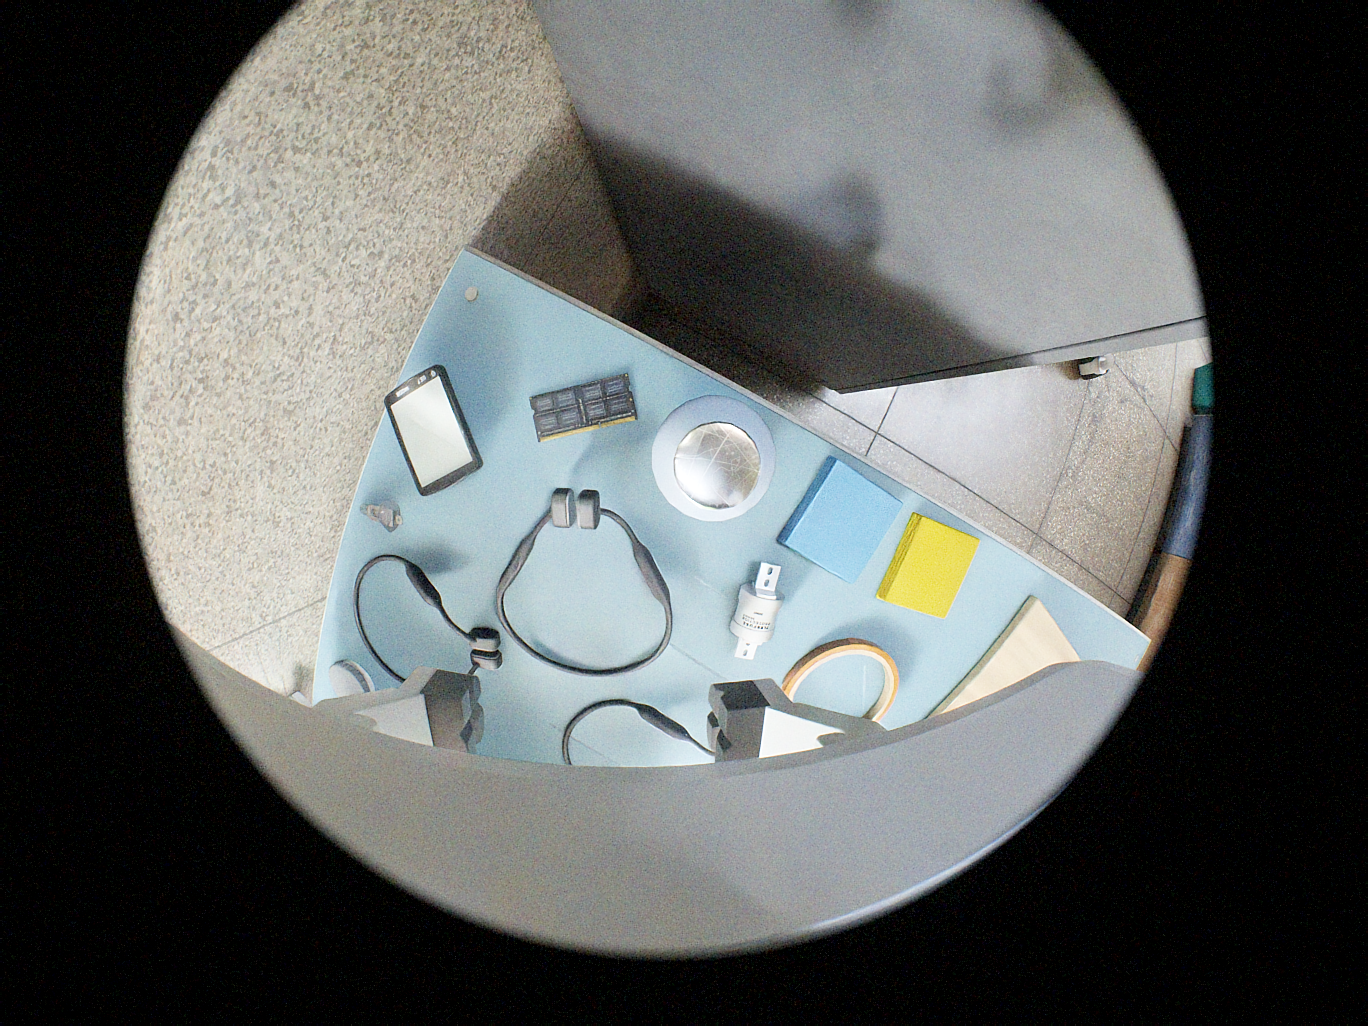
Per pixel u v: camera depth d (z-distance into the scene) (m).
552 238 0.515
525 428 0.320
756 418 0.252
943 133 0.188
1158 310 0.155
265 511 0.246
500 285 0.323
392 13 0.152
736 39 0.203
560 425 0.316
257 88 0.105
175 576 0.145
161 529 0.133
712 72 0.243
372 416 0.349
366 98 0.182
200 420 0.163
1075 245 0.185
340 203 0.212
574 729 0.314
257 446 0.222
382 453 0.325
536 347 0.320
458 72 0.235
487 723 0.317
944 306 0.367
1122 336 0.210
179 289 0.119
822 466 0.308
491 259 0.326
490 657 0.302
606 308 0.873
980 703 0.059
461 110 0.263
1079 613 0.292
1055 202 0.171
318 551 0.331
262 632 0.260
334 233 0.220
